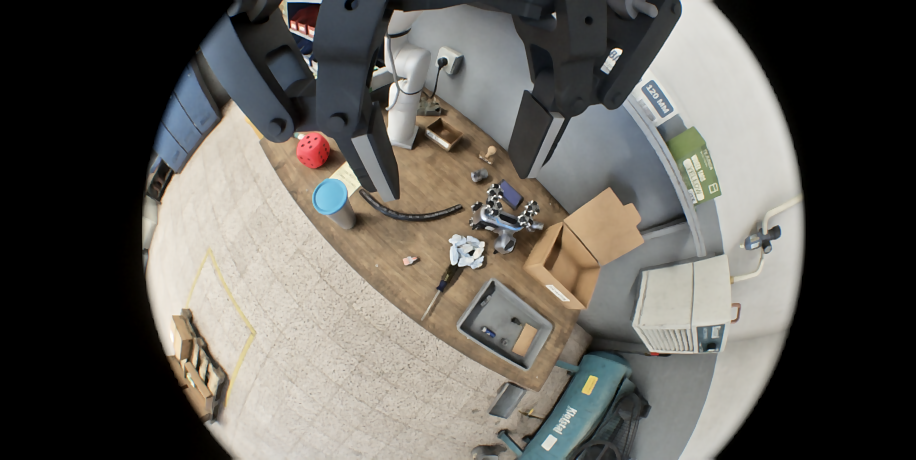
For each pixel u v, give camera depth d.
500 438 1.103
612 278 0.953
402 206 0.562
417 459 0.834
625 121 0.411
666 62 0.193
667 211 0.489
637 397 0.670
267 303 0.830
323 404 0.768
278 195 1.045
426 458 0.864
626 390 0.816
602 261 0.661
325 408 0.761
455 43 0.503
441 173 0.641
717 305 0.269
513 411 1.270
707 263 0.391
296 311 0.929
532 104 0.062
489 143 0.762
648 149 0.415
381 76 0.497
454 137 0.700
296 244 1.048
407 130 0.554
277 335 0.798
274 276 0.912
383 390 1.004
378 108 0.054
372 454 0.722
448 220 0.605
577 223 0.625
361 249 0.485
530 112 0.065
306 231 1.102
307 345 0.890
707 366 0.460
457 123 0.732
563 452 0.651
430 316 0.508
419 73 0.357
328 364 0.913
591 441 0.607
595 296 1.199
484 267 0.608
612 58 0.225
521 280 0.645
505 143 0.775
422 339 1.231
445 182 0.637
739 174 0.178
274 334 0.788
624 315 1.122
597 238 0.621
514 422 1.233
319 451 0.519
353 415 0.833
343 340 1.018
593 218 0.588
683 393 0.504
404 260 0.512
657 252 0.626
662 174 0.428
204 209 0.589
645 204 0.547
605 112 0.436
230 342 0.519
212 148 0.644
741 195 0.196
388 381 1.042
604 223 0.579
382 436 0.840
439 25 0.454
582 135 0.546
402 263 0.520
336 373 0.914
